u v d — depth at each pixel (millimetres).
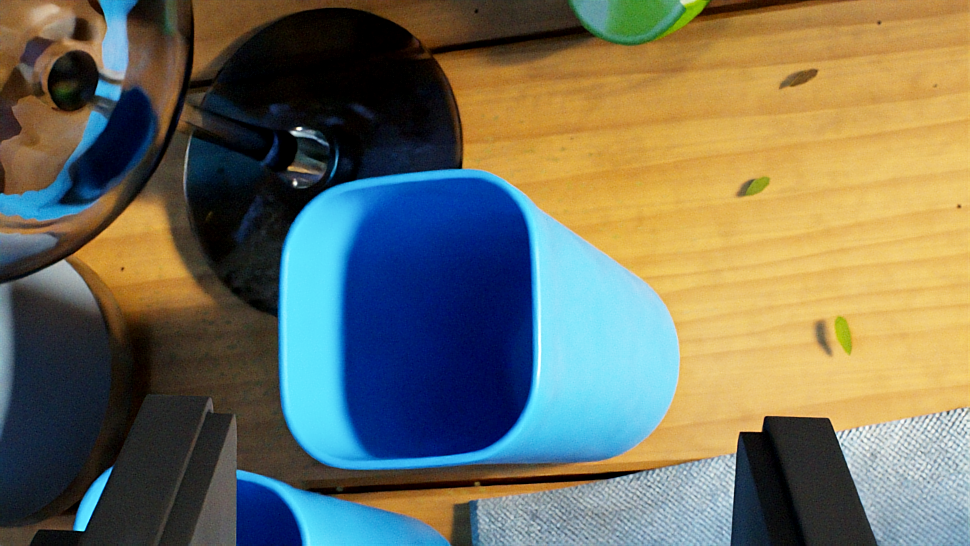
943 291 574
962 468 563
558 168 624
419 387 581
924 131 581
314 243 545
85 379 643
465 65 640
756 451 189
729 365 595
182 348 668
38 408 627
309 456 645
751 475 185
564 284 526
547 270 515
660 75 614
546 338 511
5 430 618
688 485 594
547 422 522
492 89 636
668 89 613
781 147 597
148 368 672
